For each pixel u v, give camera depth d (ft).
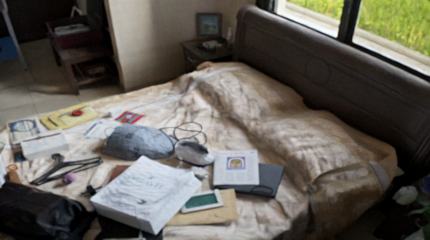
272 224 5.568
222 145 7.228
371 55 7.199
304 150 6.409
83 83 11.498
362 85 6.805
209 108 8.076
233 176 6.320
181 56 11.764
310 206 5.850
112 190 5.612
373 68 6.483
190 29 11.218
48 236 4.882
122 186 5.684
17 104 11.217
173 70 11.994
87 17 12.547
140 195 5.440
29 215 4.909
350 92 7.119
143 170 6.072
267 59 9.001
